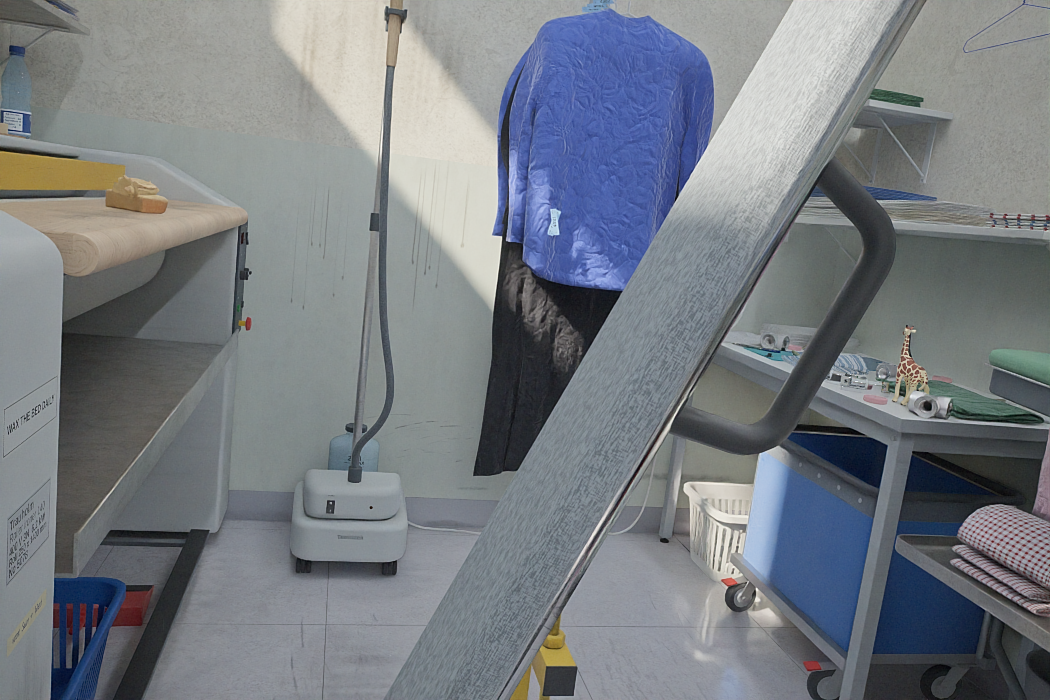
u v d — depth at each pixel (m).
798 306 2.956
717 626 2.345
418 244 2.642
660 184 2.406
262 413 2.636
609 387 0.378
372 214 2.326
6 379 0.754
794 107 0.354
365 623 2.131
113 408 1.621
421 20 2.523
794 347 2.593
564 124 2.276
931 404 1.782
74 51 2.348
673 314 0.359
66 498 1.167
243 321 2.451
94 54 2.359
